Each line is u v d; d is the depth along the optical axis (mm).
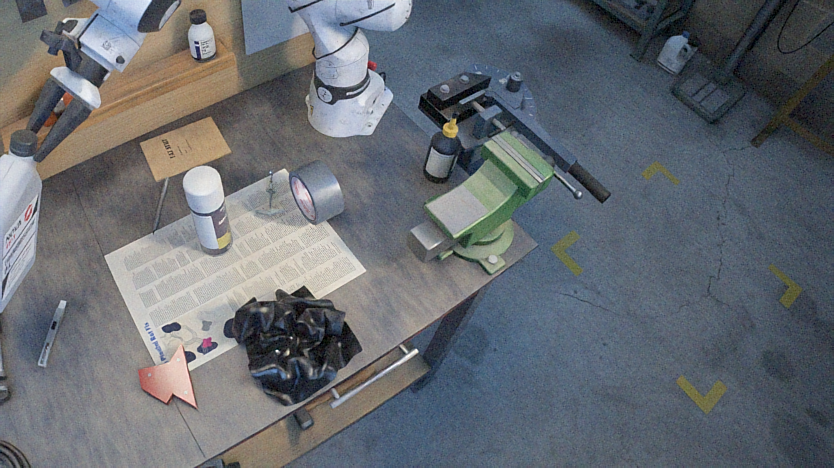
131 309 960
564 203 2214
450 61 2809
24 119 1013
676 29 2993
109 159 1193
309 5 1008
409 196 1129
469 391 1714
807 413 1585
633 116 2567
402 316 956
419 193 1134
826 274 1943
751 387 1650
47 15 905
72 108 726
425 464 1561
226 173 1168
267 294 985
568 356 1777
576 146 2427
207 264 1024
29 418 818
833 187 2261
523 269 2013
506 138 985
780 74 2581
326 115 1208
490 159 976
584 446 1565
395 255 1038
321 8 1003
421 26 3008
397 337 930
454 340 1427
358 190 1139
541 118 2544
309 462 1573
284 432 1437
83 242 1052
